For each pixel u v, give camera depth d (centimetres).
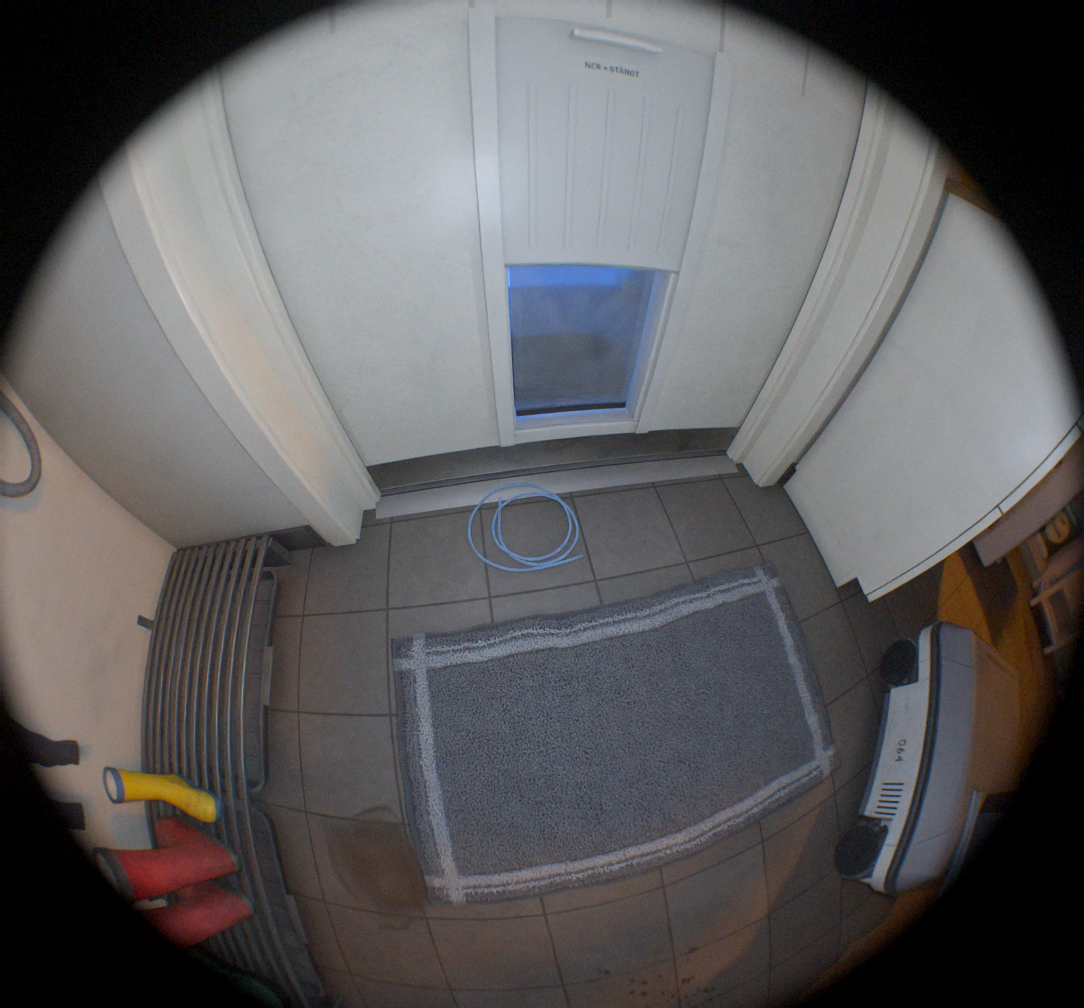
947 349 20.1
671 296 40.1
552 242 31.7
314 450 48.9
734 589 56.8
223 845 19.1
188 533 49.7
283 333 32.7
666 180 24.1
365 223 25.9
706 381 56.8
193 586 46.1
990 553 45.8
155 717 32.1
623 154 21.5
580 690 48.0
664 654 51.1
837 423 51.1
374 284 33.4
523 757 42.2
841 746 36.8
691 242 31.3
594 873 30.2
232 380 27.9
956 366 19.5
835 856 21.8
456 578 60.1
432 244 30.7
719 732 42.5
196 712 32.8
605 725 44.6
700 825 33.5
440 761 41.4
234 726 39.5
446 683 48.6
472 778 39.9
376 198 23.6
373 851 31.5
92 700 17.5
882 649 46.2
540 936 23.5
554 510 68.4
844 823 26.6
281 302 30.2
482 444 63.7
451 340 43.7
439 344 43.8
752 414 64.2
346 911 22.7
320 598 56.9
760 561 61.0
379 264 31.2
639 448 72.0
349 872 28.1
